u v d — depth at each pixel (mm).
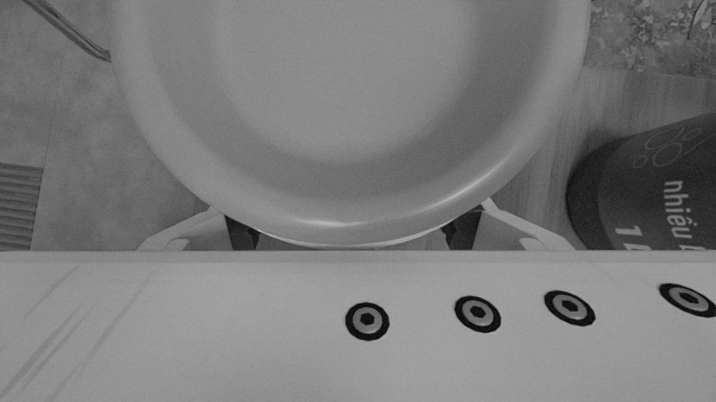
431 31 75
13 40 1070
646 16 1002
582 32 60
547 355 50
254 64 76
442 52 75
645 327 54
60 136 1049
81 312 59
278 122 75
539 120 59
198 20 73
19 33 1071
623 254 71
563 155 222
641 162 165
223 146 65
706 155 134
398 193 60
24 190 1048
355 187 64
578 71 61
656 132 172
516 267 67
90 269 69
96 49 71
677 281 63
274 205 60
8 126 1057
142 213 1026
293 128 75
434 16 75
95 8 1065
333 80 75
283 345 53
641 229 163
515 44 65
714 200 128
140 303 61
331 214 60
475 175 59
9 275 68
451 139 66
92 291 64
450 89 74
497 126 61
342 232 60
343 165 71
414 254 73
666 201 147
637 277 64
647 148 166
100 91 1051
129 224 1026
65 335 55
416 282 64
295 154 73
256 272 68
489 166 59
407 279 65
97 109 1048
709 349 51
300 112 75
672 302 58
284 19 76
